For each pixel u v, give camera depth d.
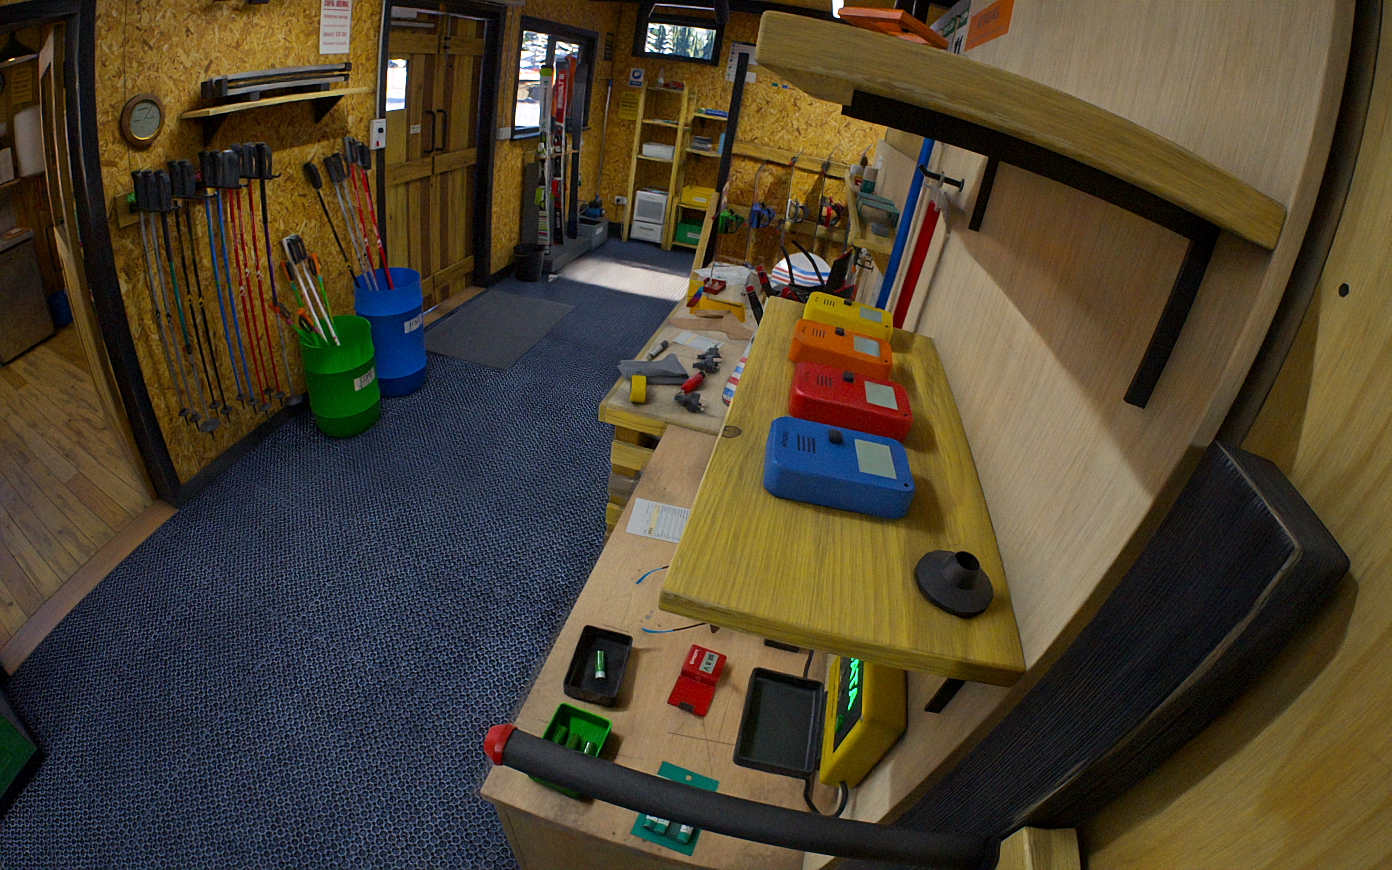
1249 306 0.181
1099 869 0.192
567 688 0.772
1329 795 0.089
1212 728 0.166
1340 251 0.140
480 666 1.715
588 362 3.543
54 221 1.544
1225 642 0.139
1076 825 0.214
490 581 2.024
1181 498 0.186
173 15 1.182
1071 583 0.295
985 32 0.711
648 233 5.821
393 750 1.390
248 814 1.067
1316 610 0.123
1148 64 0.270
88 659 1.185
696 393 1.537
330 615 1.722
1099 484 0.293
